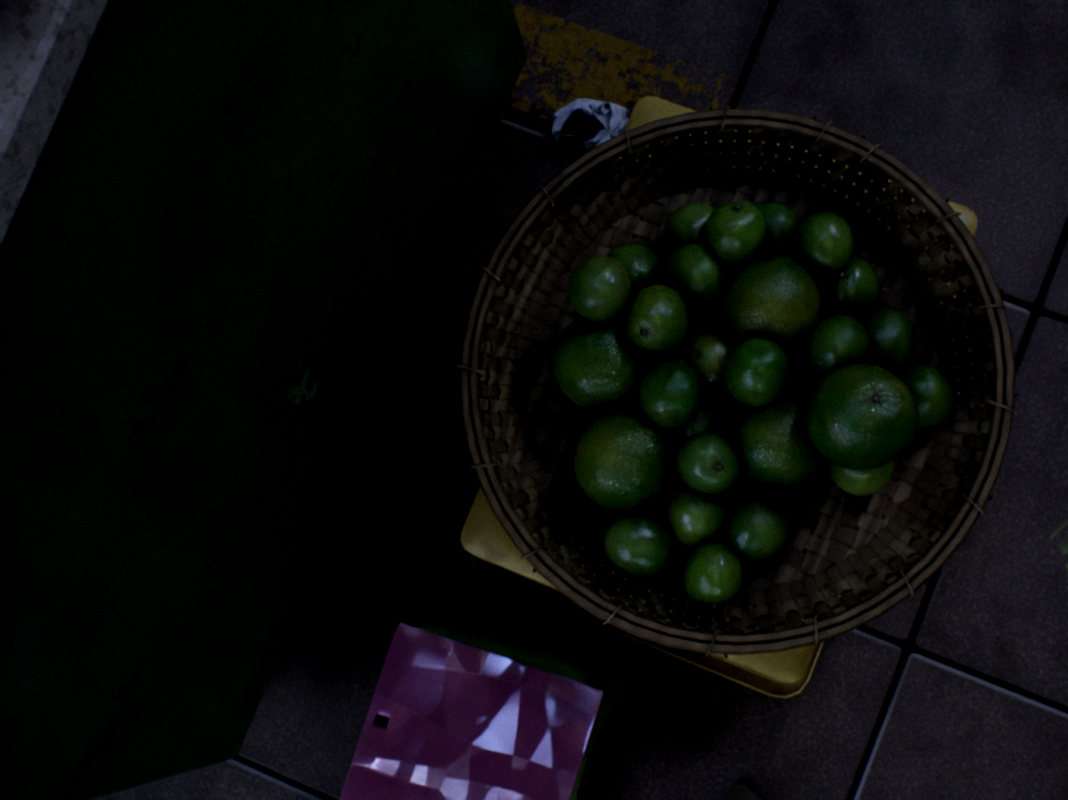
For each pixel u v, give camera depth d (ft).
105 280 2.345
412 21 3.262
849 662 4.272
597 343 3.564
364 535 4.465
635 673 4.331
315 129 2.955
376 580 4.444
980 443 3.569
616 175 3.768
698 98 4.525
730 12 4.548
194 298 2.700
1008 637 4.234
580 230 3.807
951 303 3.664
